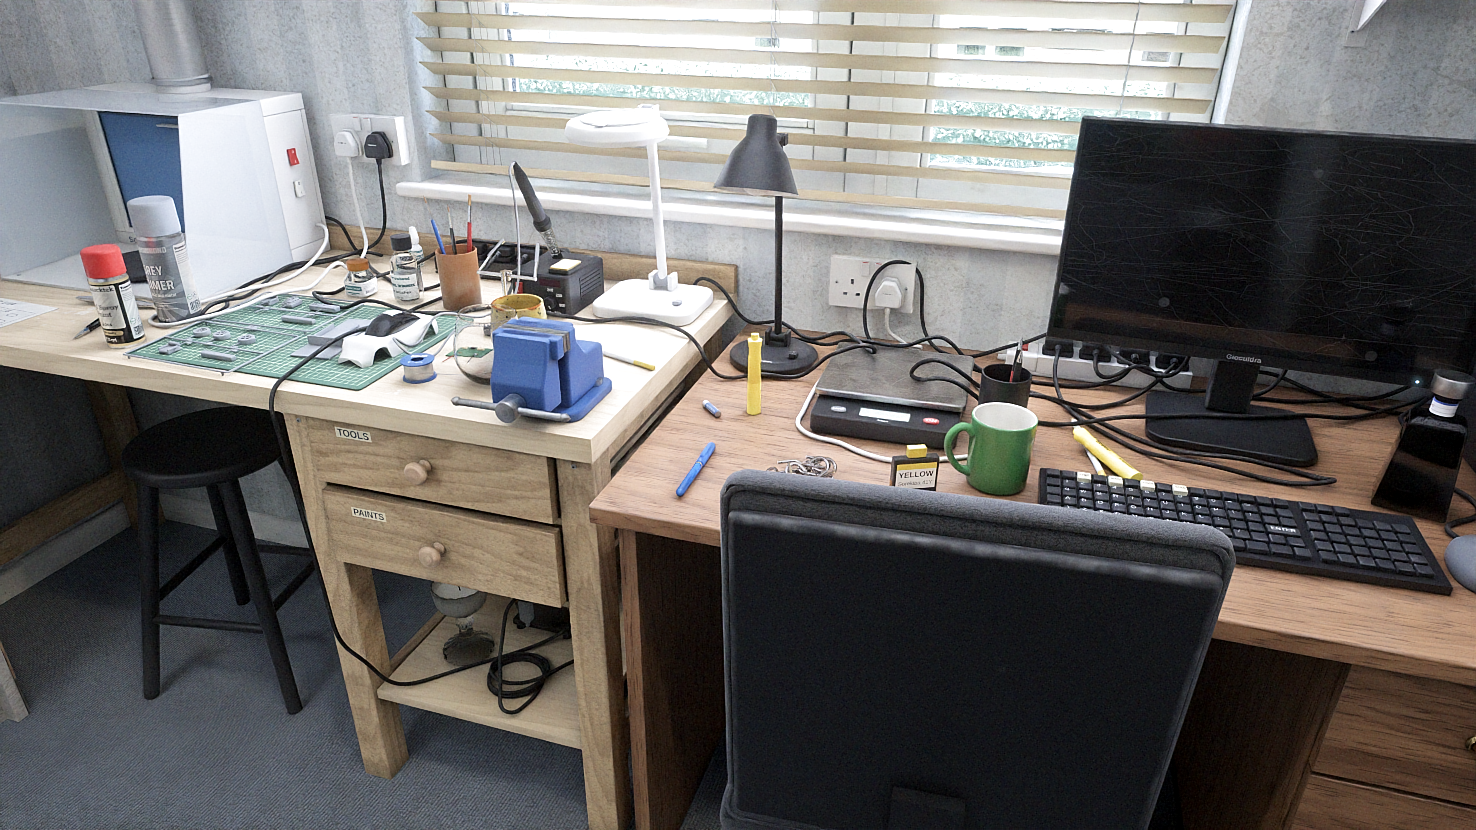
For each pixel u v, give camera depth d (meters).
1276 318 1.282
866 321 1.616
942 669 0.837
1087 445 1.283
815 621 0.842
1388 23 1.278
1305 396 1.479
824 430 1.342
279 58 1.813
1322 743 1.032
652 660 1.351
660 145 1.738
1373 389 1.479
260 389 1.333
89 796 1.671
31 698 1.887
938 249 1.590
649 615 1.311
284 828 1.614
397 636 2.068
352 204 1.905
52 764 1.735
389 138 1.783
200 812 1.642
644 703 1.344
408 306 1.635
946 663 0.832
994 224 1.585
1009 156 1.540
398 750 1.717
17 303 1.626
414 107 1.784
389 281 1.747
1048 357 1.524
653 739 1.407
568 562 1.354
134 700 1.884
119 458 2.333
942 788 0.915
